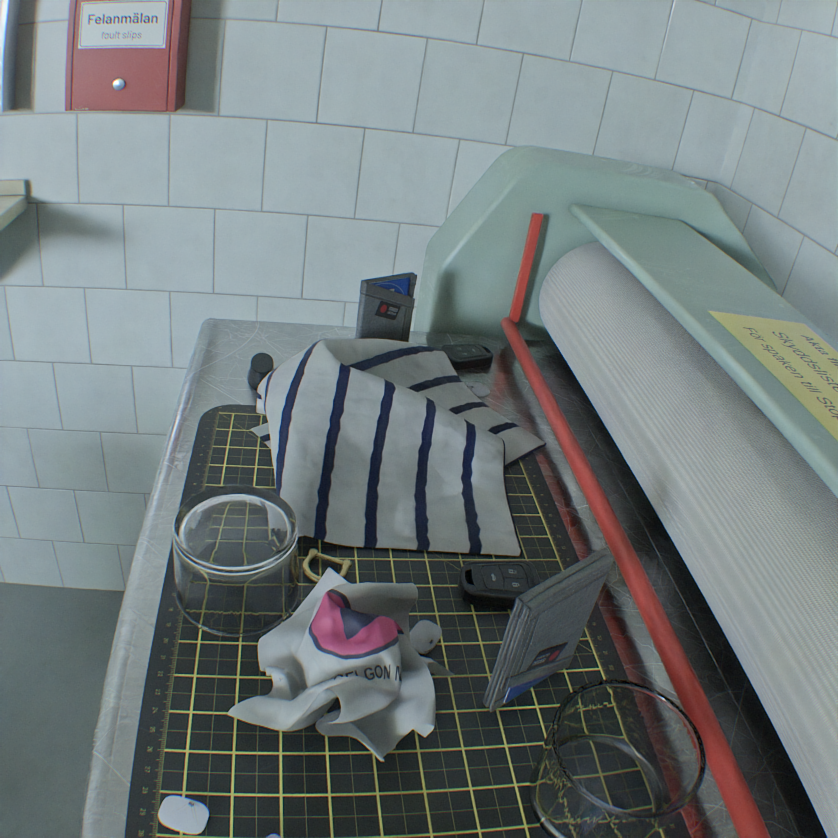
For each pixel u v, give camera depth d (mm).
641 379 568
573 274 736
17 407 1210
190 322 1174
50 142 959
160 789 319
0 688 1220
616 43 1005
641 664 445
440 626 446
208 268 1125
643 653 453
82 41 821
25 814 1012
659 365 561
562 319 725
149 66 862
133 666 382
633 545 548
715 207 780
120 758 331
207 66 943
